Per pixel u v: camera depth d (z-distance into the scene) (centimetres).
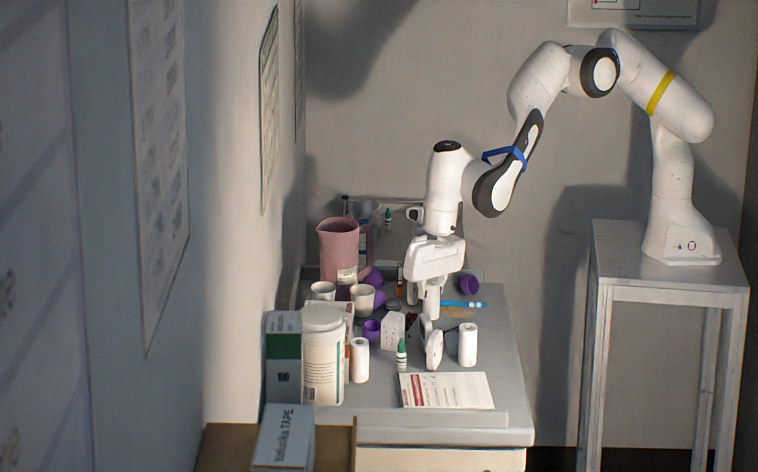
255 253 251.4
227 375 207.2
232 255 212.1
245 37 227.9
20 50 85.7
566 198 422.0
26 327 88.1
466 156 295.9
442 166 290.7
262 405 271.0
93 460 109.4
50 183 94.0
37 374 91.1
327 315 260.8
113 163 116.6
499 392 271.2
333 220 311.8
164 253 144.2
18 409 86.4
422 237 293.9
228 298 207.2
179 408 157.4
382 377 276.3
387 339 286.1
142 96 129.7
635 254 332.0
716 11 403.0
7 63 82.8
